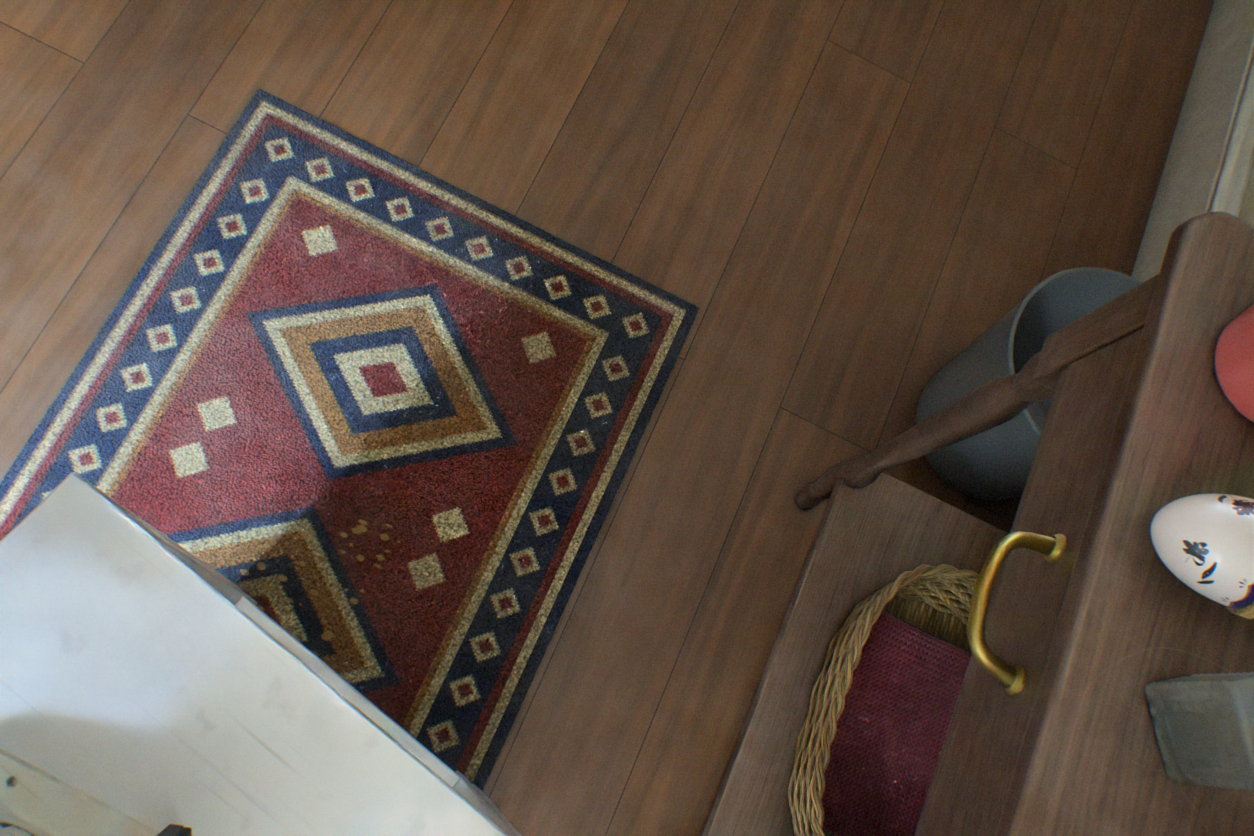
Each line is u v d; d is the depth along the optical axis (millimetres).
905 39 1687
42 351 1314
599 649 1352
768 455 1463
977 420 989
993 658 684
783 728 1190
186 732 626
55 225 1356
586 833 1293
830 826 1145
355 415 1363
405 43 1516
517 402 1409
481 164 1491
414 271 1427
